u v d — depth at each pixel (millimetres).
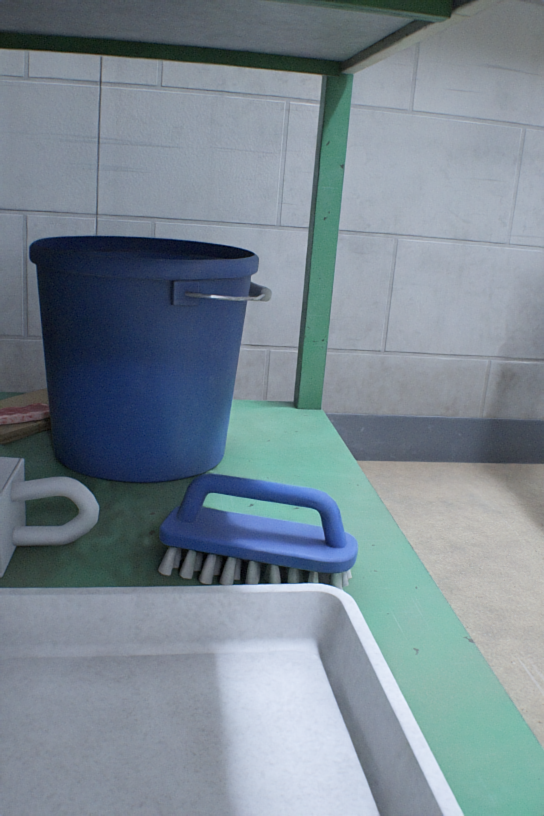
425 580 672
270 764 438
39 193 1281
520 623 978
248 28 803
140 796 405
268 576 644
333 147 1036
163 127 1277
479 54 1314
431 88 1321
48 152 1262
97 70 1234
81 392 796
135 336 762
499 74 1329
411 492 1382
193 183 1313
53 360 813
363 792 421
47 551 667
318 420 1099
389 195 1369
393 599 636
